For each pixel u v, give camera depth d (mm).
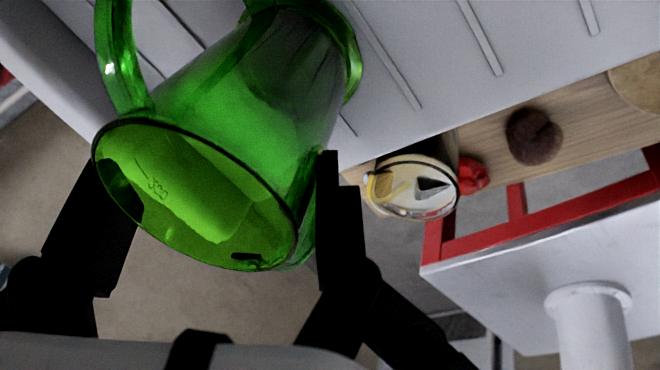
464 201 1484
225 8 163
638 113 311
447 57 152
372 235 1838
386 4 143
